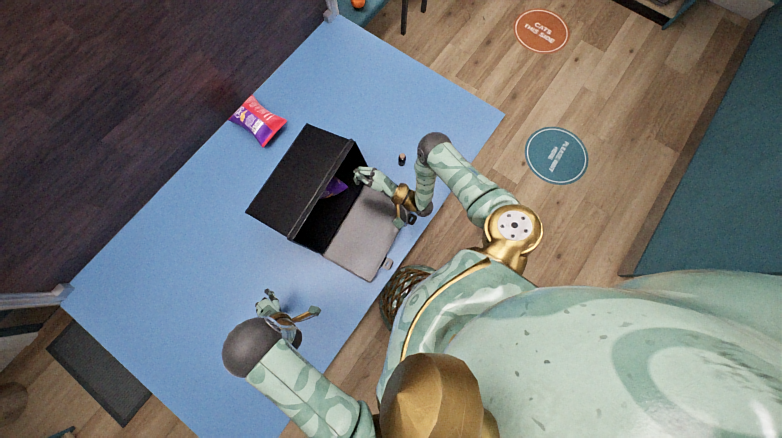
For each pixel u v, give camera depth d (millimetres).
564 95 1791
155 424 1343
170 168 859
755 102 1430
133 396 1367
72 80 558
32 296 729
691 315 58
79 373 1390
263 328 347
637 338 55
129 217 841
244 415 725
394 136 919
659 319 57
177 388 739
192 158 897
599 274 1521
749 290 67
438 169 507
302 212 644
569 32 1909
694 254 1191
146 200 855
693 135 1691
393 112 940
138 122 706
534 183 1646
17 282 690
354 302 793
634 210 1609
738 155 1315
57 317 1457
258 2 783
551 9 1957
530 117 1751
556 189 1638
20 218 619
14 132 533
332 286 803
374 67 983
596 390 52
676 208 1447
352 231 832
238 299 794
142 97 680
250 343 329
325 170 681
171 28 646
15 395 1327
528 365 63
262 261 820
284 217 658
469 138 918
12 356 1398
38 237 670
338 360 1414
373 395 1376
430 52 1866
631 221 1593
